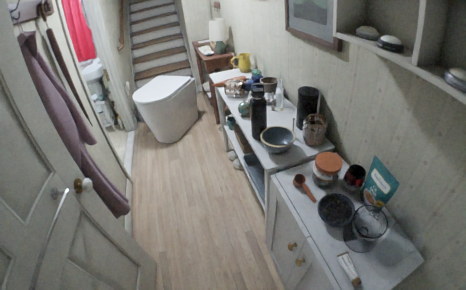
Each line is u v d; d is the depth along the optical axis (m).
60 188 0.625
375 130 0.694
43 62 0.744
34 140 0.532
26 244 0.400
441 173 0.428
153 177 2.030
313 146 0.973
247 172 1.527
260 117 0.967
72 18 2.481
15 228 0.378
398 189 0.616
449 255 0.372
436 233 0.440
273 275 1.212
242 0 1.583
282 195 0.811
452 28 0.296
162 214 1.686
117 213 1.273
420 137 0.496
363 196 0.702
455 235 0.362
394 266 0.492
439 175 0.436
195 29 2.812
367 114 0.719
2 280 0.267
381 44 0.442
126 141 2.544
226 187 1.858
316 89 0.992
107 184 1.140
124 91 2.536
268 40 1.380
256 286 1.167
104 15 2.049
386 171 0.587
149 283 1.129
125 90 2.595
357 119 0.782
